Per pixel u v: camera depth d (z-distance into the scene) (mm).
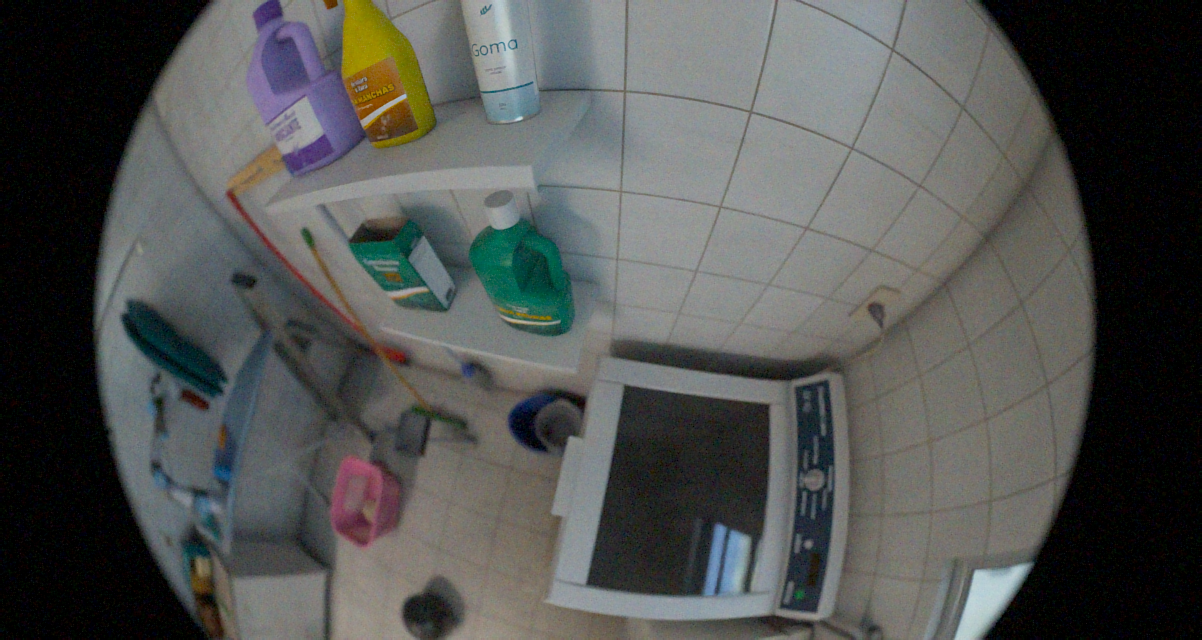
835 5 100
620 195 401
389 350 1387
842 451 472
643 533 928
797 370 763
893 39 90
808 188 305
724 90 236
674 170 346
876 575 269
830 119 215
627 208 420
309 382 1137
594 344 863
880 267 362
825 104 203
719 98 247
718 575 450
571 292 482
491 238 357
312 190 208
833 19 115
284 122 164
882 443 435
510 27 144
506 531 1212
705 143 301
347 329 1476
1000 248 150
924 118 139
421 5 165
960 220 203
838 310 492
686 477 1003
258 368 741
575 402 1581
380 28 120
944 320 310
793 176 299
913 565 191
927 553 175
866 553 336
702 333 689
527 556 1145
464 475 1361
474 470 1378
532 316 471
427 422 1506
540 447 1449
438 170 182
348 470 1141
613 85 262
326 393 1093
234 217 559
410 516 1211
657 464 995
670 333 720
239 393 667
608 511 979
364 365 1701
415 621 714
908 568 199
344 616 735
